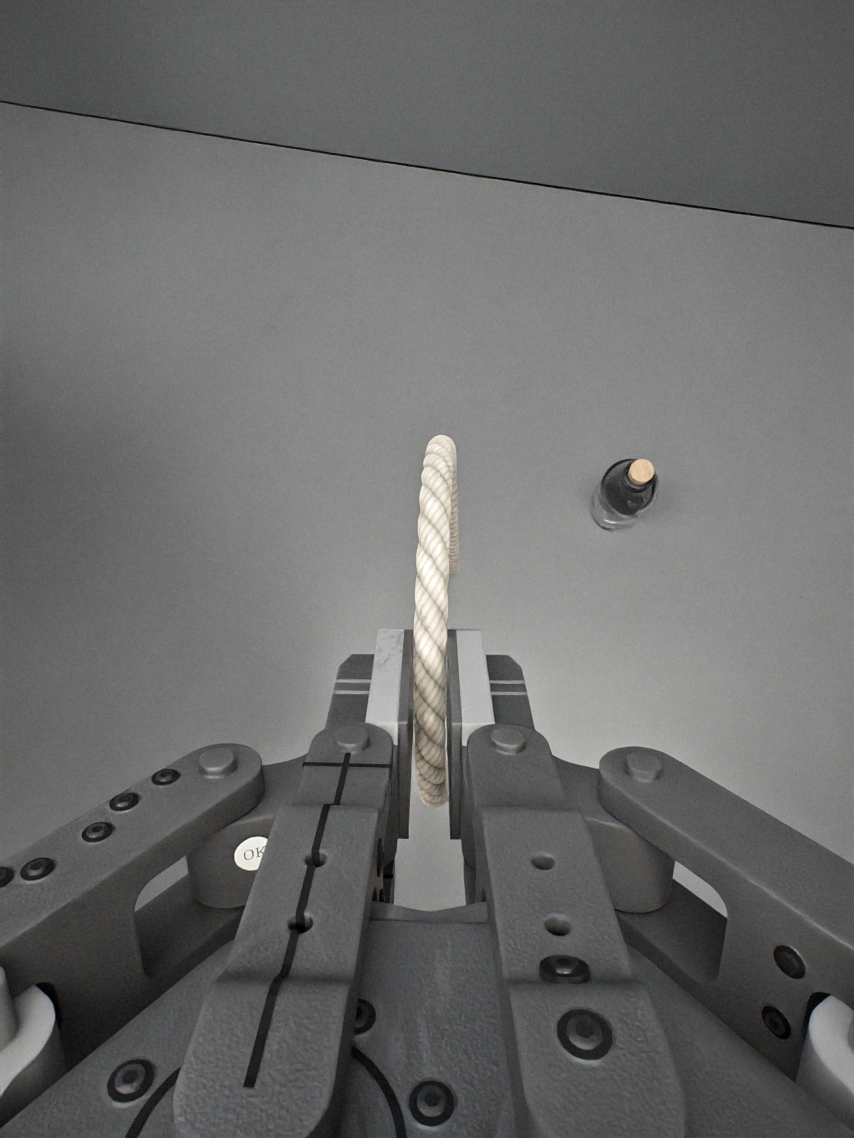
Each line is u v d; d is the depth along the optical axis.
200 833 0.105
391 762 0.116
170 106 0.683
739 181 0.633
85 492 0.658
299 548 0.640
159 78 0.653
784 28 0.500
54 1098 0.071
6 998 0.082
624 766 0.113
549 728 0.605
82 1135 0.068
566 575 0.624
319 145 0.691
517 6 0.521
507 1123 0.067
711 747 0.597
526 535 0.631
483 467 0.643
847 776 0.588
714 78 0.545
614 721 0.604
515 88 0.587
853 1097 0.078
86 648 0.636
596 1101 0.061
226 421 0.662
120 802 0.105
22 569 0.650
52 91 0.697
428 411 0.653
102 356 0.678
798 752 0.593
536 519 0.633
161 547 0.647
